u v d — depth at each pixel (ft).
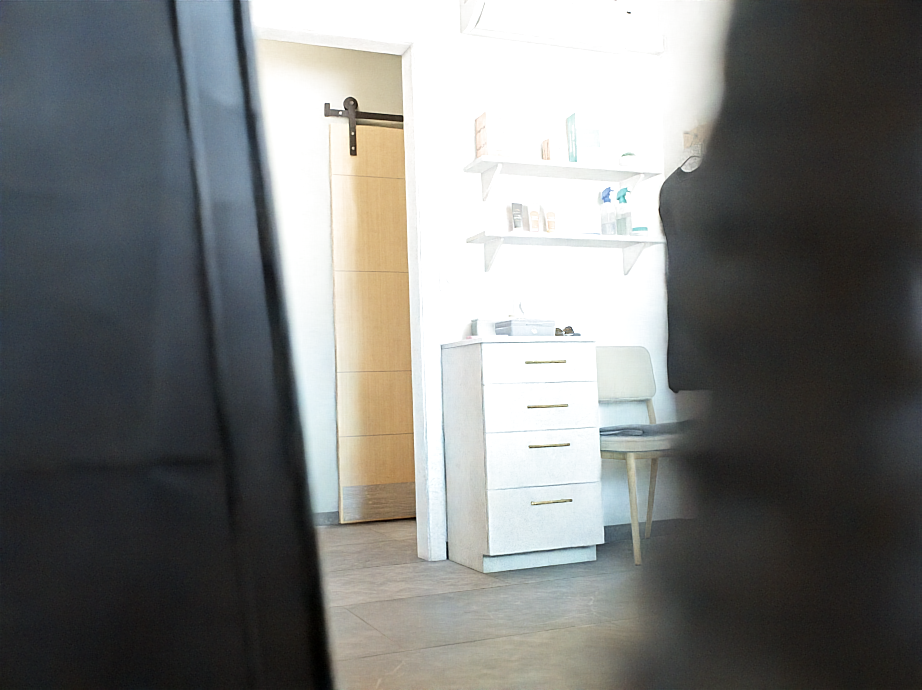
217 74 1.921
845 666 0.233
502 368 11.135
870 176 0.244
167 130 1.884
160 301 1.855
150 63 1.893
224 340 1.867
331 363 16.178
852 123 0.261
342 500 15.864
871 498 0.233
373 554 12.704
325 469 15.997
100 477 1.816
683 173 0.329
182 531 1.834
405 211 16.707
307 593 1.879
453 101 12.665
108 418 1.826
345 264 16.199
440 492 12.119
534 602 9.403
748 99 0.274
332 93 16.555
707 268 0.289
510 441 11.103
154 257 1.859
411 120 12.504
